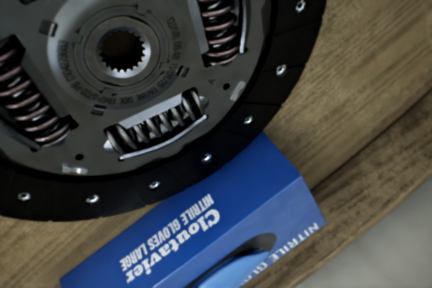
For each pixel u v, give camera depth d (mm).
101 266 282
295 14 208
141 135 199
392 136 400
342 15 250
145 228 284
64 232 260
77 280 285
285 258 393
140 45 174
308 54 237
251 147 281
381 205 368
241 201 258
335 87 304
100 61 162
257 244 289
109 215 249
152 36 165
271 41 214
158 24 163
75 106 173
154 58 174
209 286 276
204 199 273
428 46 337
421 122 389
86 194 224
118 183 232
